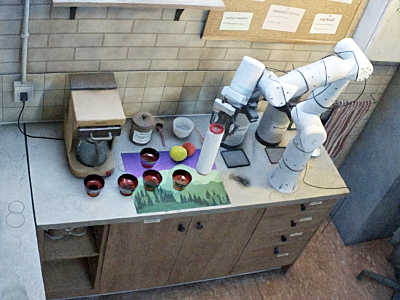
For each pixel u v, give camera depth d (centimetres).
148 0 200.5
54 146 244.4
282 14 247.1
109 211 226.5
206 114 285.2
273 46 263.5
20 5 203.8
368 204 338.6
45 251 248.4
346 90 306.8
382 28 253.6
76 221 218.7
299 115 239.2
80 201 226.4
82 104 217.0
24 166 231.8
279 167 255.3
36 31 215.8
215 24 240.6
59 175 233.3
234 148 270.8
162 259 271.2
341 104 301.2
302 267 343.2
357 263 355.9
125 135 260.5
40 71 232.2
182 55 250.9
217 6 210.0
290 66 277.9
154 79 255.9
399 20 252.6
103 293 295.3
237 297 316.2
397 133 308.7
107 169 236.6
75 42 226.6
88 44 229.7
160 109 272.4
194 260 282.1
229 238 275.1
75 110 213.7
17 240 204.8
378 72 303.1
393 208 343.0
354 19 262.0
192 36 244.0
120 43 234.7
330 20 258.6
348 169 358.0
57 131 251.5
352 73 209.2
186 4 205.0
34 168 232.5
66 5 188.6
